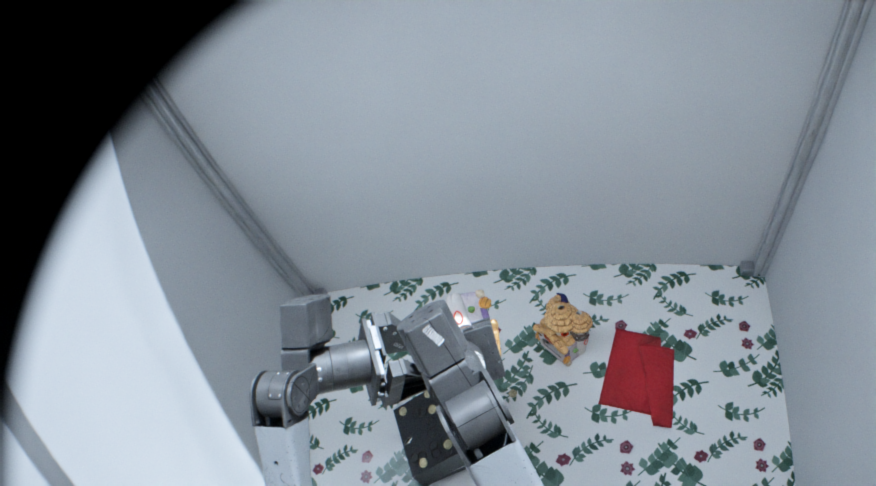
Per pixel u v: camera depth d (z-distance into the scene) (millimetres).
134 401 634
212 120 598
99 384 540
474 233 1098
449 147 830
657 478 1130
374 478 1138
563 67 669
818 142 773
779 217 1003
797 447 1101
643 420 1157
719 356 1187
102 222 467
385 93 672
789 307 1083
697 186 966
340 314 1231
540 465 1139
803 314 1005
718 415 1157
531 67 664
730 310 1212
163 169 580
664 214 1058
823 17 516
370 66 605
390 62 607
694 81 696
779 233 1057
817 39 565
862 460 794
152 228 602
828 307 878
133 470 639
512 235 1116
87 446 521
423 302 1230
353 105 681
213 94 540
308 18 466
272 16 433
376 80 639
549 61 654
